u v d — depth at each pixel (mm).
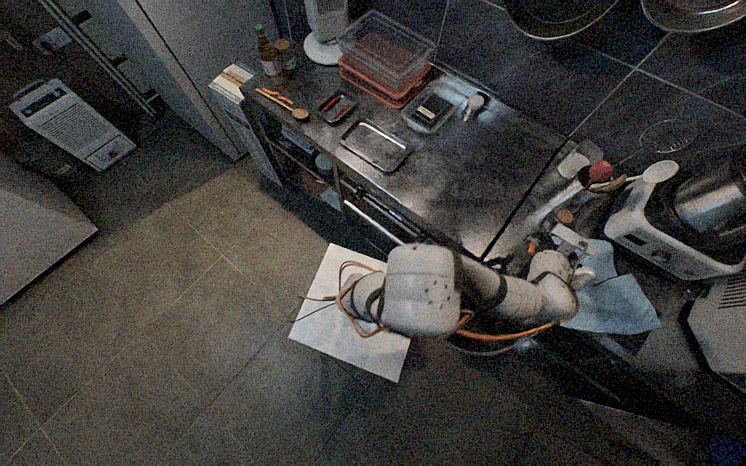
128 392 1585
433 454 1477
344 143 1109
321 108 1190
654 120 879
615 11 763
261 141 1604
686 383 826
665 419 1080
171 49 1355
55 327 1712
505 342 1497
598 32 814
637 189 916
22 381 1608
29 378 1614
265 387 1591
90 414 1549
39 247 1673
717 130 807
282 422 1530
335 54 1280
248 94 1233
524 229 1000
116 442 1503
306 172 1867
